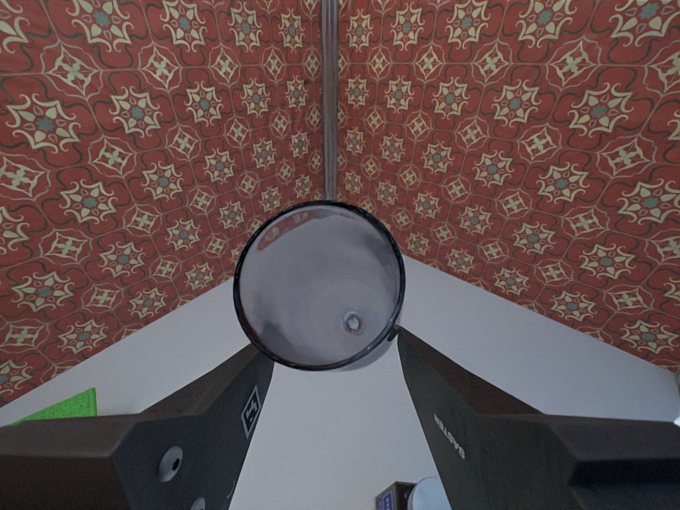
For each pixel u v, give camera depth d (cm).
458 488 7.4
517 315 57.7
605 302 49.0
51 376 46.9
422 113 55.9
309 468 36.4
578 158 42.8
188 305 61.2
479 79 46.9
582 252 48.0
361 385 45.7
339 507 33.1
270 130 60.4
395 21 51.5
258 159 61.1
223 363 9.0
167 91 43.4
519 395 43.9
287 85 59.1
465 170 55.2
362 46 57.9
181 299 60.5
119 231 46.2
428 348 9.8
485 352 50.5
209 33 44.5
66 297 44.1
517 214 52.4
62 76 34.3
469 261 63.7
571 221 47.1
